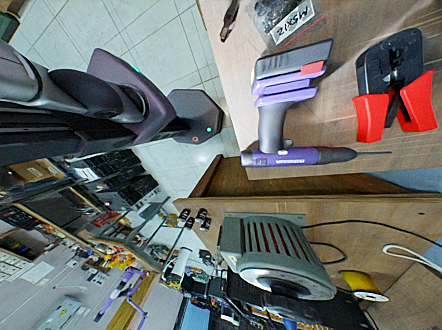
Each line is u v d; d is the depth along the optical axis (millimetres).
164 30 764
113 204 1397
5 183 1734
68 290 2022
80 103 209
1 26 932
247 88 214
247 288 580
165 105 332
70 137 252
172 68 870
